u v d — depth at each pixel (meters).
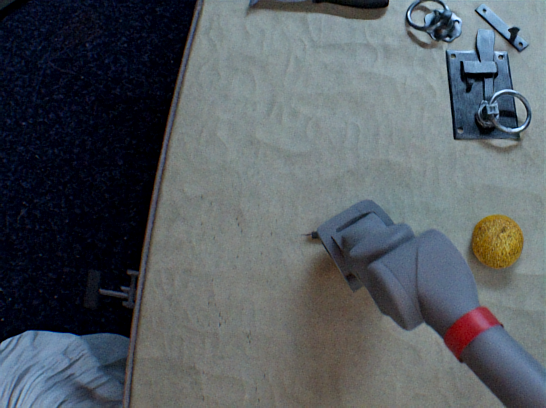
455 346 0.445
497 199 0.893
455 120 0.937
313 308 0.764
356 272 0.598
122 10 1.801
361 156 0.881
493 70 0.981
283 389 0.704
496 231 0.832
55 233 1.437
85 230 1.464
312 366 0.727
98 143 1.587
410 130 0.917
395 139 0.905
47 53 1.671
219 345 0.712
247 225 0.796
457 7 1.043
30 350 0.882
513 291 0.831
